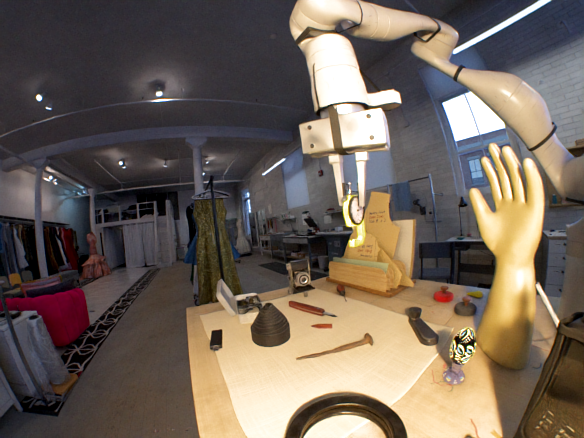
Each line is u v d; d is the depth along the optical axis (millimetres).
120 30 1479
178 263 8585
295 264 695
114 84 2537
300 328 446
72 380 993
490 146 155
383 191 3249
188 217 3397
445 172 2062
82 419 679
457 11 793
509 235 144
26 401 577
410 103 2280
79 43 1348
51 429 482
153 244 8885
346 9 140
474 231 1744
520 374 82
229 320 539
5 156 2685
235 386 271
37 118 2304
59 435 472
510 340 116
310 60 195
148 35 1760
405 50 1911
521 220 120
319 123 221
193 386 272
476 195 210
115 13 1170
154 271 6867
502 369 110
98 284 5036
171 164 7405
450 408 115
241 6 1579
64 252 5952
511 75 99
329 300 590
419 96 2081
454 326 270
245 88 3562
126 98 3050
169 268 7343
